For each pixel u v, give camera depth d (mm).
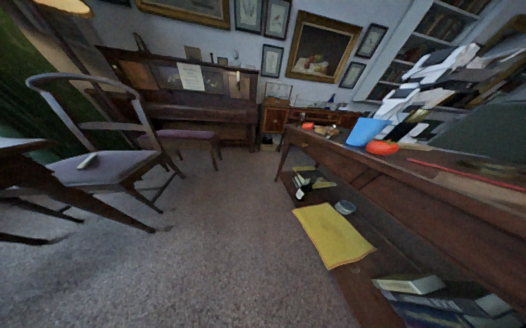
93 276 427
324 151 394
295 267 500
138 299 386
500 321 223
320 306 404
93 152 659
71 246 505
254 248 555
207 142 906
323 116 1490
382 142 241
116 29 1053
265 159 1558
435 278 299
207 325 351
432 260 569
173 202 770
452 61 198
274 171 1272
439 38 1289
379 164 214
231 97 1317
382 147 236
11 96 628
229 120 1281
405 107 317
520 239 115
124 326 339
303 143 491
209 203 787
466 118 763
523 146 608
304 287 445
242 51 1272
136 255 494
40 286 395
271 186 1017
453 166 227
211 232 609
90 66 1013
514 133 628
